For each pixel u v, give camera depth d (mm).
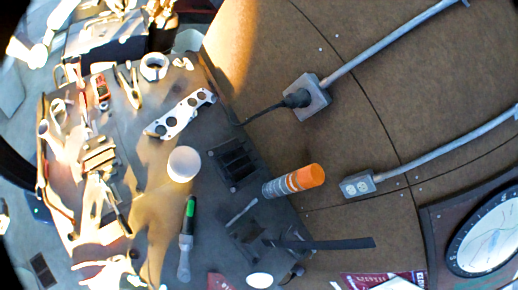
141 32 536
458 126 262
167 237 396
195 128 571
